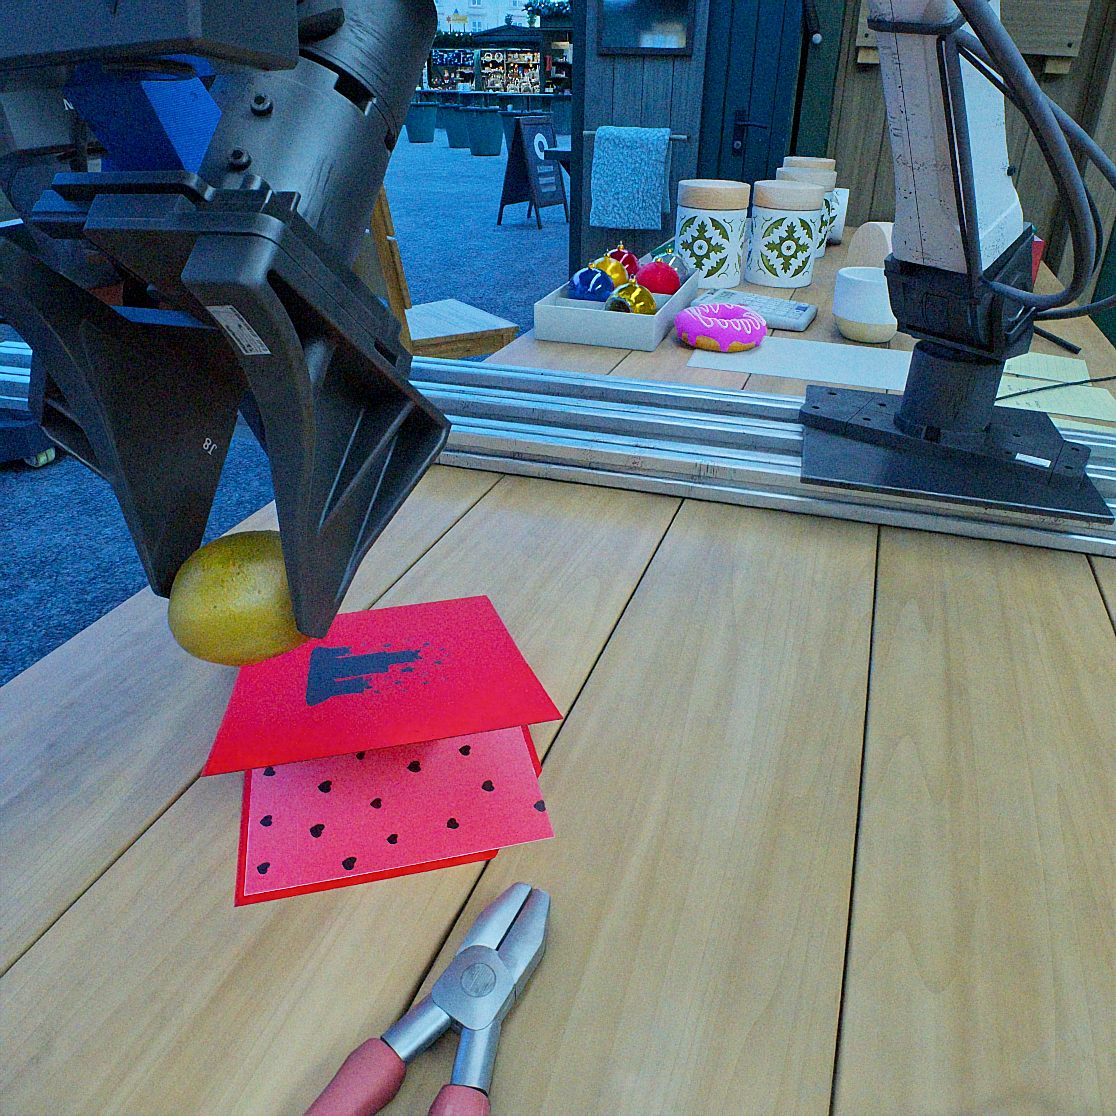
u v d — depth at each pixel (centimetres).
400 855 31.8
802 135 171.3
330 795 34.3
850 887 31.0
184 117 19.8
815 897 30.4
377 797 34.3
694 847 32.4
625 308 91.8
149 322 25.1
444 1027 25.1
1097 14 148.2
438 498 58.7
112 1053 24.8
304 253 18.8
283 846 32.0
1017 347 53.3
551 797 34.6
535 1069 24.8
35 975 26.9
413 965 27.8
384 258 231.2
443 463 63.3
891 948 28.6
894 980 27.5
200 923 29.0
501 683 34.2
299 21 21.8
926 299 52.6
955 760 36.8
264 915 29.4
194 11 13.8
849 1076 24.7
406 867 31.4
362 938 28.7
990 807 34.3
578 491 60.1
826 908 30.0
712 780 35.6
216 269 17.8
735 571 50.7
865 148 173.2
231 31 14.6
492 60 2296.3
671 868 31.5
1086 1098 23.9
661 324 92.5
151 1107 23.4
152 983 26.9
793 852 32.2
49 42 15.1
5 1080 23.8
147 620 45.1
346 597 47.5
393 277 235.2
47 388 32.4
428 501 58.3
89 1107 23.3
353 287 23.4
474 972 26.1
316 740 29.7
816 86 166.1
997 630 45.7
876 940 28.9
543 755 37.0
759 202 117.2
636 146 315.5
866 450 58.3
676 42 302.8
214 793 34.4
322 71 22.9
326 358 21.1
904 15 40.1
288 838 32.4
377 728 30.5
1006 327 51.3
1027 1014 26.3
